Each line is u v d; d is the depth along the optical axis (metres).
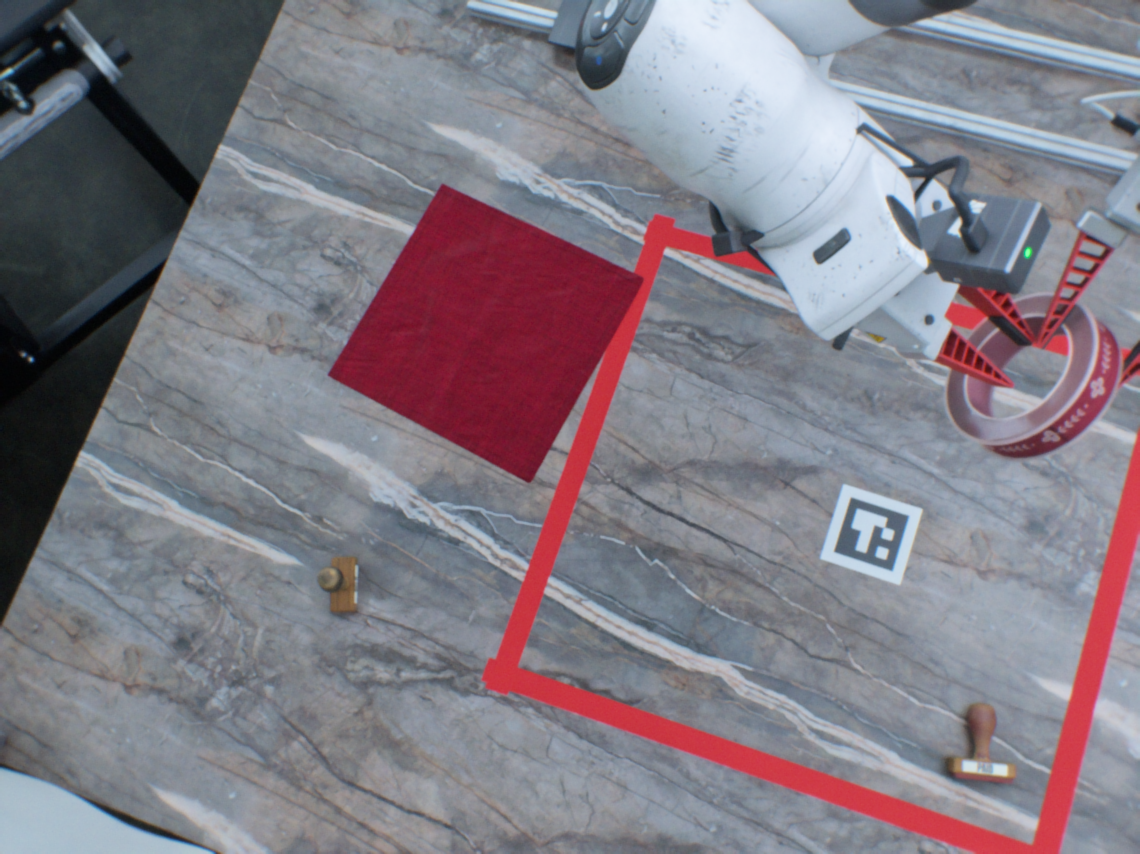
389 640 1.179
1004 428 0.677
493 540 1.194
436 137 1.322
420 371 1.250
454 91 1.335
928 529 1.149
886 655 1.122
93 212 2.202
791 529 1.163
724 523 1.172
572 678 1.149
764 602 1.148
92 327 2.002
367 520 1.214
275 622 1.197
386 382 1.251
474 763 1.138
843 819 1.088
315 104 1.351
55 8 1.368
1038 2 1.283
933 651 1.118
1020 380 1.177
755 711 1.122
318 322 1.279
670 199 1.271
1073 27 1.271
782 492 1.174
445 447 1.225
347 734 1.159
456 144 1.317
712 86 0.517
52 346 1.971
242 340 1.283
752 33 0.523
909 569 1.141
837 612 1.137
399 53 1.356
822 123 0.548
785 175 0.550
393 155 1.322
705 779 1.111
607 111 0.543
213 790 1.159
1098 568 1.121
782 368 1.207
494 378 1.238
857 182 0.557
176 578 1.221
